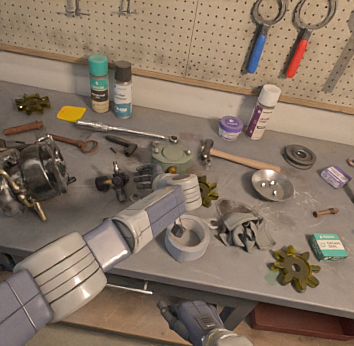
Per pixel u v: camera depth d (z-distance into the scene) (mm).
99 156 942
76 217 769
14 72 1163
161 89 1128
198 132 1100
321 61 952
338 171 995
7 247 691
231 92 1098
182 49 985
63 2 932
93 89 1041
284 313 1315
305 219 864
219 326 500
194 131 1101
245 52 964
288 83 1018
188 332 505
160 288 806
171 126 1105
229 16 895
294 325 1283
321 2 838
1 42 1055
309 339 1251
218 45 960
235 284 694
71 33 998
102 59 983
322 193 952
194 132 1097
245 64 992
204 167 960
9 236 707
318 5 844
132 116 1119
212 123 1154
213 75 1035
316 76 988
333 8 844
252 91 1051
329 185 983
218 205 860
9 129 946
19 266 348
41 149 712
